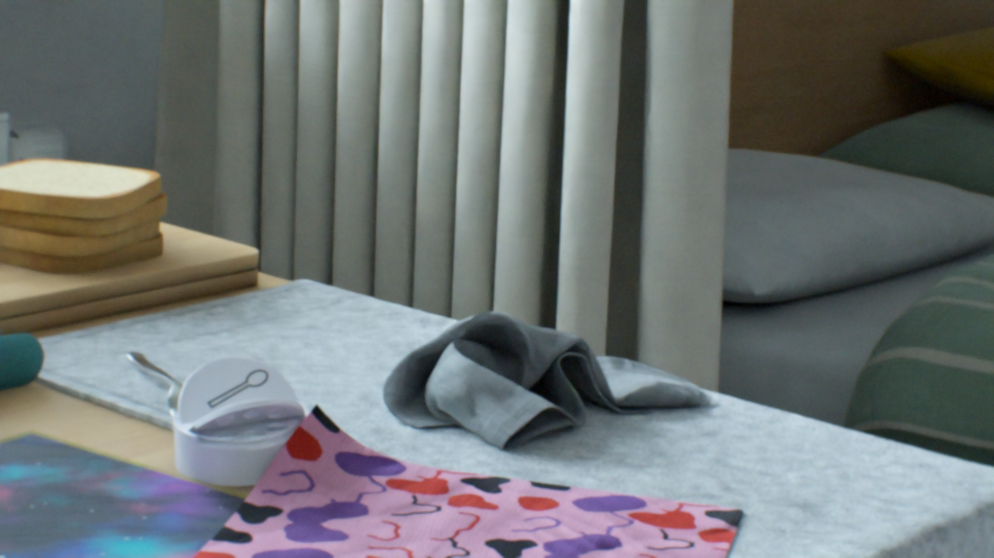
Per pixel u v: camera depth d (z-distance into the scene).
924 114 3.251
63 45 2.246
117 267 1.380
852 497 1.092
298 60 2.028
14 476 1.063
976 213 2.816
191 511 1.029
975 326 2.216
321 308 1.383
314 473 1.065
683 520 1.044
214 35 2.134
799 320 2.526
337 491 1.056
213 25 2.132
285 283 1.453
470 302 1.920
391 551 0.990
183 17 2.125
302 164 2.031
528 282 1.874
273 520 1.020
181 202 2.171
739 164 2.787
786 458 1.146
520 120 1.847
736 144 3.082
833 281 2.583
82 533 0.995
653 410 1.214
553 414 1.160
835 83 3.245
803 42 3.160
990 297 2.272
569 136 1.824
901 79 3.384
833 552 1.013
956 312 2.239
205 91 2.148
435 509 1.040
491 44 1.864
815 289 2.564
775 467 1.131
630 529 1.029
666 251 1.832
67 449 1.106
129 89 2.322
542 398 1.211
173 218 2.171
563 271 1.851
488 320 1.191
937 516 1.069
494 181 1.893
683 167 1.814
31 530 0.995
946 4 3.443
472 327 1.194
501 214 1.878
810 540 1.029
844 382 2.360
